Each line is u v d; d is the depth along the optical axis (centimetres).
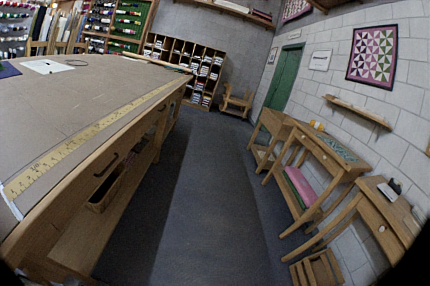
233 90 401.0
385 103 53.4
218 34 368.6
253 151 204.4
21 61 48.0
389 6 35.8
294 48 247.7
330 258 31.7
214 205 110.1
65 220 16.8
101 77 77.9
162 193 108.7
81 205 25.0
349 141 87.0
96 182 33.8
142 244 58.1
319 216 70.9
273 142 157.7
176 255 57.2
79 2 320.8
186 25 367.9
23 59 52.2
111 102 52.9
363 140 70.4
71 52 193.9
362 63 84.1
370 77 73.1
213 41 373.9
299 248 49.1
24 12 108.8
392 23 38.5
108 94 58.9
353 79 95.6
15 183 7.3
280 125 153.4
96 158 25.5
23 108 22.7
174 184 123.5
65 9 328.8
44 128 23.1
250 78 389.9
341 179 57.2
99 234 41.1
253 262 55.6
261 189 141.6
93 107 43.9
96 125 35.7
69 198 15.5
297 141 154.5
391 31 41.7
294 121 128.5
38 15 101.8
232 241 75.1
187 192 118.3
